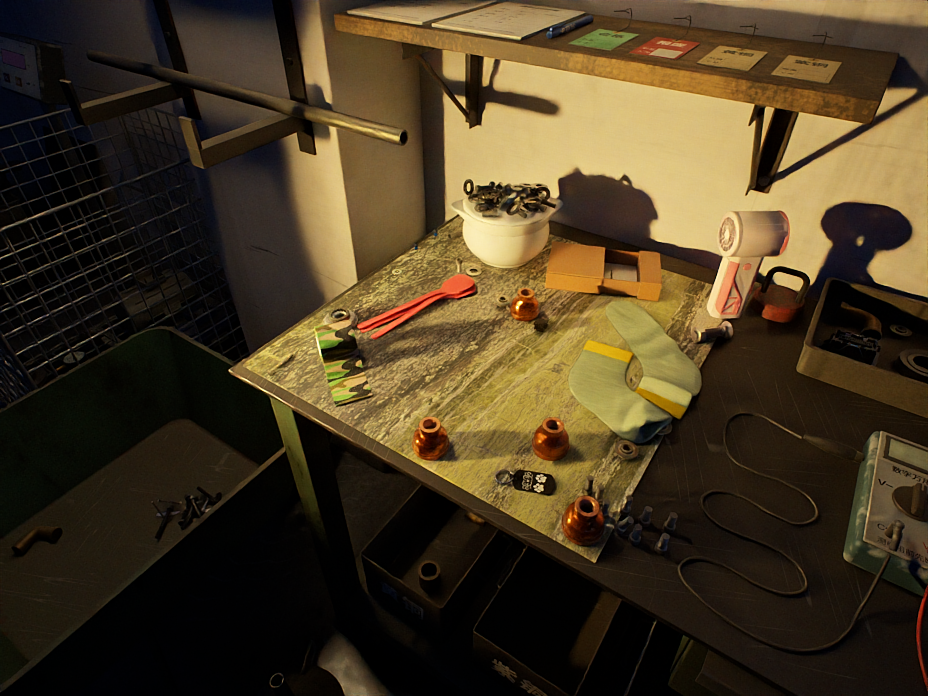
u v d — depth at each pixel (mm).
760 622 543
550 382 787
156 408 1406
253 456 1340
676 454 697
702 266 1022
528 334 867
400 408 748
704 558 589
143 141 1896
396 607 1177
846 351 808
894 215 839
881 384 751
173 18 1109
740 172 924
